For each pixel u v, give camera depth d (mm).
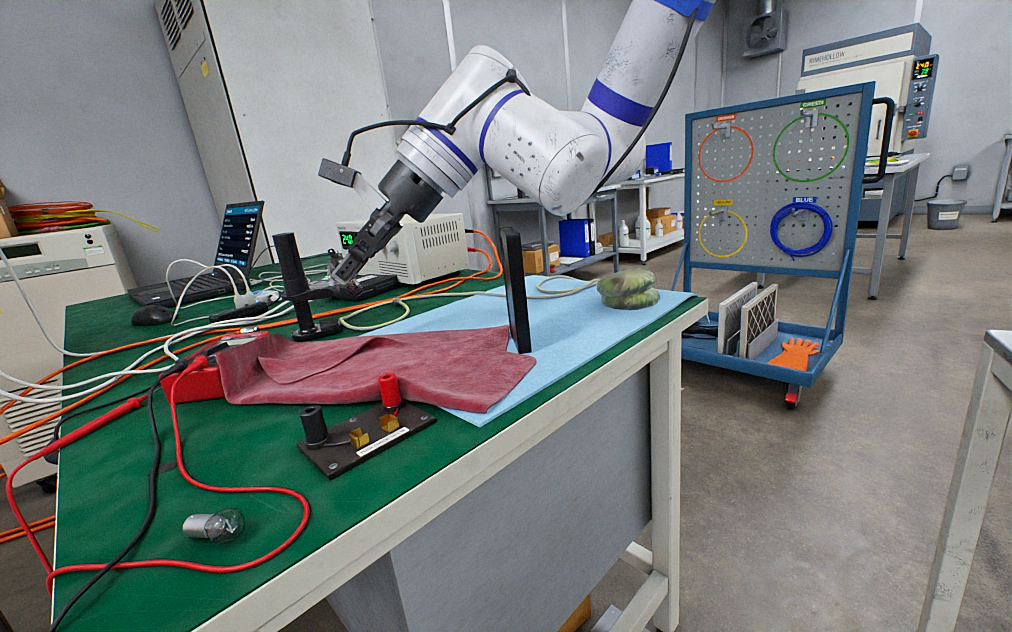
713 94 6030
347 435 423
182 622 257
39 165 1869
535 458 586
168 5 1856
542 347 583
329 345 676
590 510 707
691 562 1105
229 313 874
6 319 1489
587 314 690
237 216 1338
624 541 809
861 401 1685
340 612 724
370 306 873
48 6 1822
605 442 710
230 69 1656
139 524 343
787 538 1141
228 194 2031
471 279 1031
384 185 556
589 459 683
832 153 1734
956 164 4780
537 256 3430
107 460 438
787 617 952
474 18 3239
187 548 313
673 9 483
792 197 1872
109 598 279
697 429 1629
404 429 421
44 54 1834
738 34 5876
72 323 1045
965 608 930
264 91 1742
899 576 1012
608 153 556
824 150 1749
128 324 975
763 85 5836
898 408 1618
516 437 429
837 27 5155
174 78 2129
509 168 516
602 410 689
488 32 3342
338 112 1947
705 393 1863
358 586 579
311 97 1863
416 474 364
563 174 474
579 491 675
